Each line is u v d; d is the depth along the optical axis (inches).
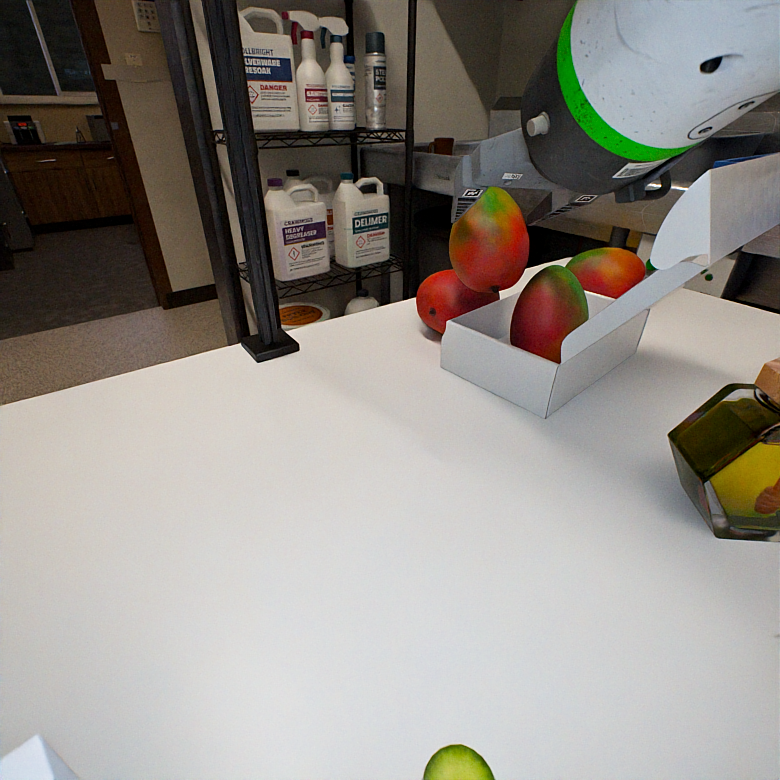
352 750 8.85
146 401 19.31
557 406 18.59
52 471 15.60
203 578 12.07
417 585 11.91
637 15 7.30
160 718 9.31
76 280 126.14
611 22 7.80
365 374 21.29
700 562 12.52
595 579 12.07
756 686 9.84
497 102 78.05
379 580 12.03
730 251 13.23
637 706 9.51
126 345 91.91
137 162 92.06
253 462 16.01
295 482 15.16
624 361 22.42
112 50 82.71
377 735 9.06
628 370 21.65
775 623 11.05
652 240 38.73
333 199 58.69
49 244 158.93
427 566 12.40
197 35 50.65
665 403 19.24
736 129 52.69
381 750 8.85
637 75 7.90
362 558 12.62
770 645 10.59
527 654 10.41
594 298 23.43
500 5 71.88
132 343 92.69
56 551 12.80
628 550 12.86
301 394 19.80
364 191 71.76
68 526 13.56
